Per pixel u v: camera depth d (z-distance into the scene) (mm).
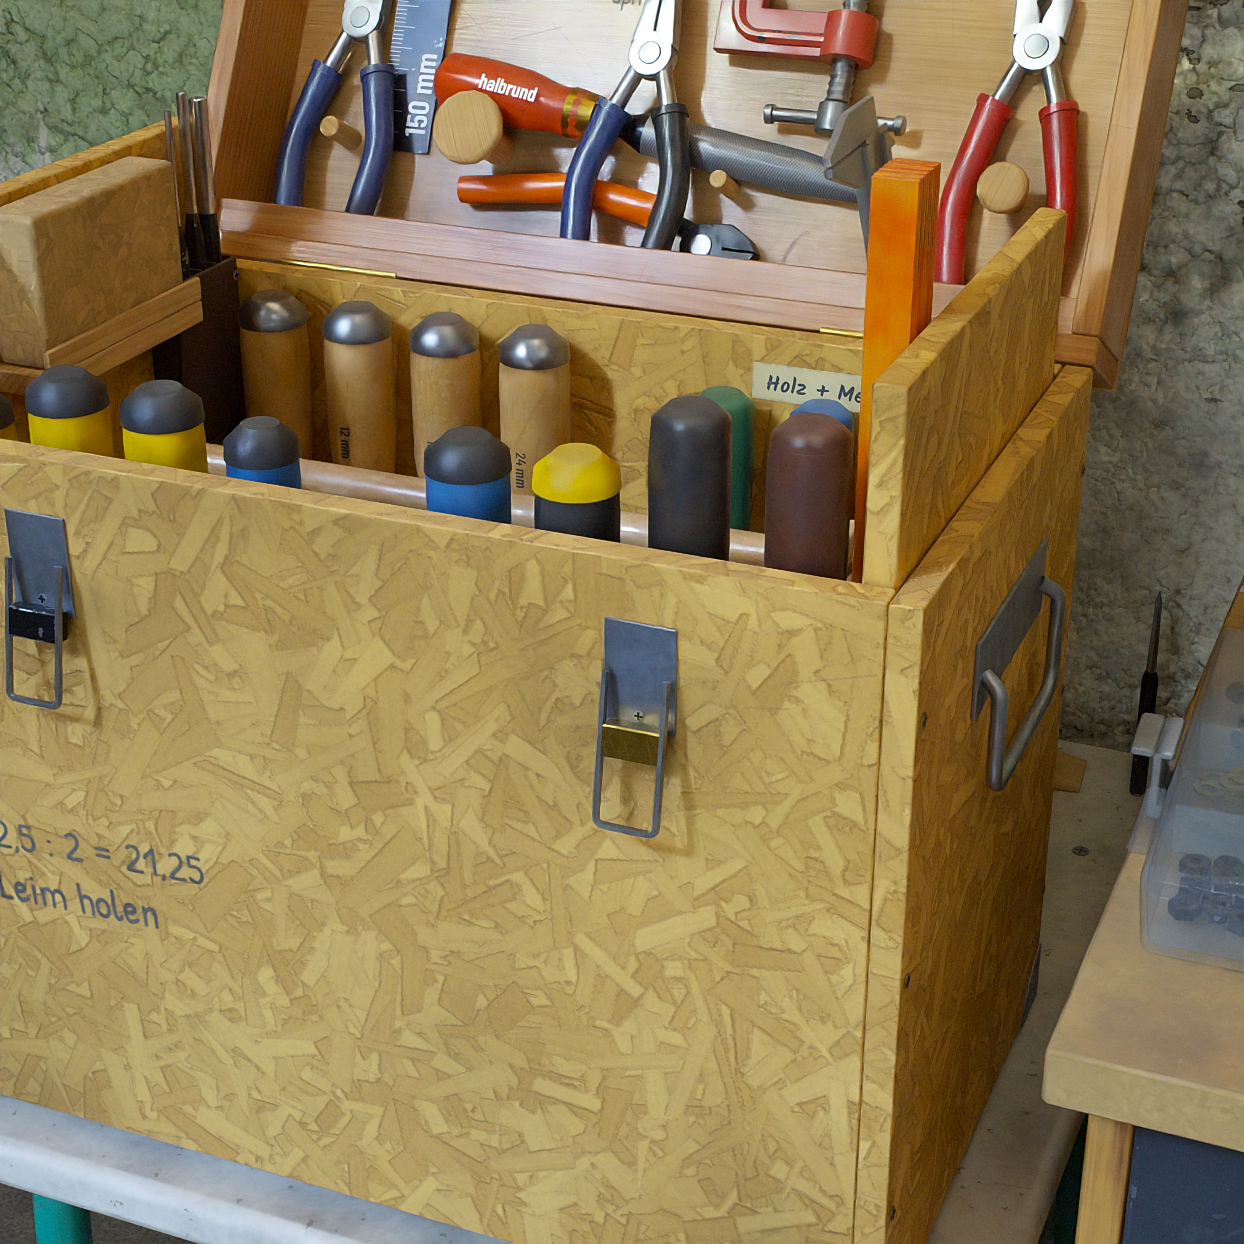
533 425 961
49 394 827
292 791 832
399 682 791
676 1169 832
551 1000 823
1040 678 908
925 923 779
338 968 859
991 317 774
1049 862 1150
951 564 729
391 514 767
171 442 815
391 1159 889
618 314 965
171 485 796
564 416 967
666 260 977
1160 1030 720
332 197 1090
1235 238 1179
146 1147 948
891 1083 777
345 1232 900
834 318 940
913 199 718
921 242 730
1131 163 903
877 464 701
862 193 817
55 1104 955
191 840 862
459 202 1067
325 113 1095
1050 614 865
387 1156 889
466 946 829
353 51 1092
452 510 775
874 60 1001
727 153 1007
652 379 969
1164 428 1234
